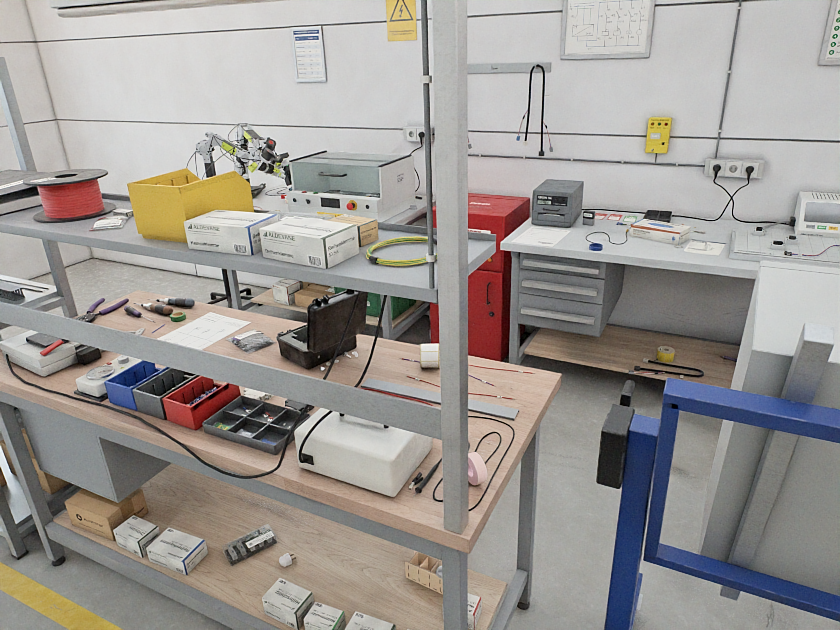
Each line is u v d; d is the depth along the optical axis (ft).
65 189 5.040
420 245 4.121
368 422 4.594
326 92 13.215
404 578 6.445
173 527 7.262
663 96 10.301
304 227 3.914
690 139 10.360
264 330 7.019
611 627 5.110
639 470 4.426
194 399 5.552
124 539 6.880
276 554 6.816
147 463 6.874
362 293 6.030
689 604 6.784
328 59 12.895
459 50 2.838
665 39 9.977
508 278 11.454
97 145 17.191
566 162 11.448
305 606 5.958
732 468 4.069
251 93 14.123
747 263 8.471
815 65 9.219
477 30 11.281
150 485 7.986
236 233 4.016
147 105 15.748
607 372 11.538
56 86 17.044
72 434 6.478
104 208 5.375
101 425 5.546
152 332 7.062
